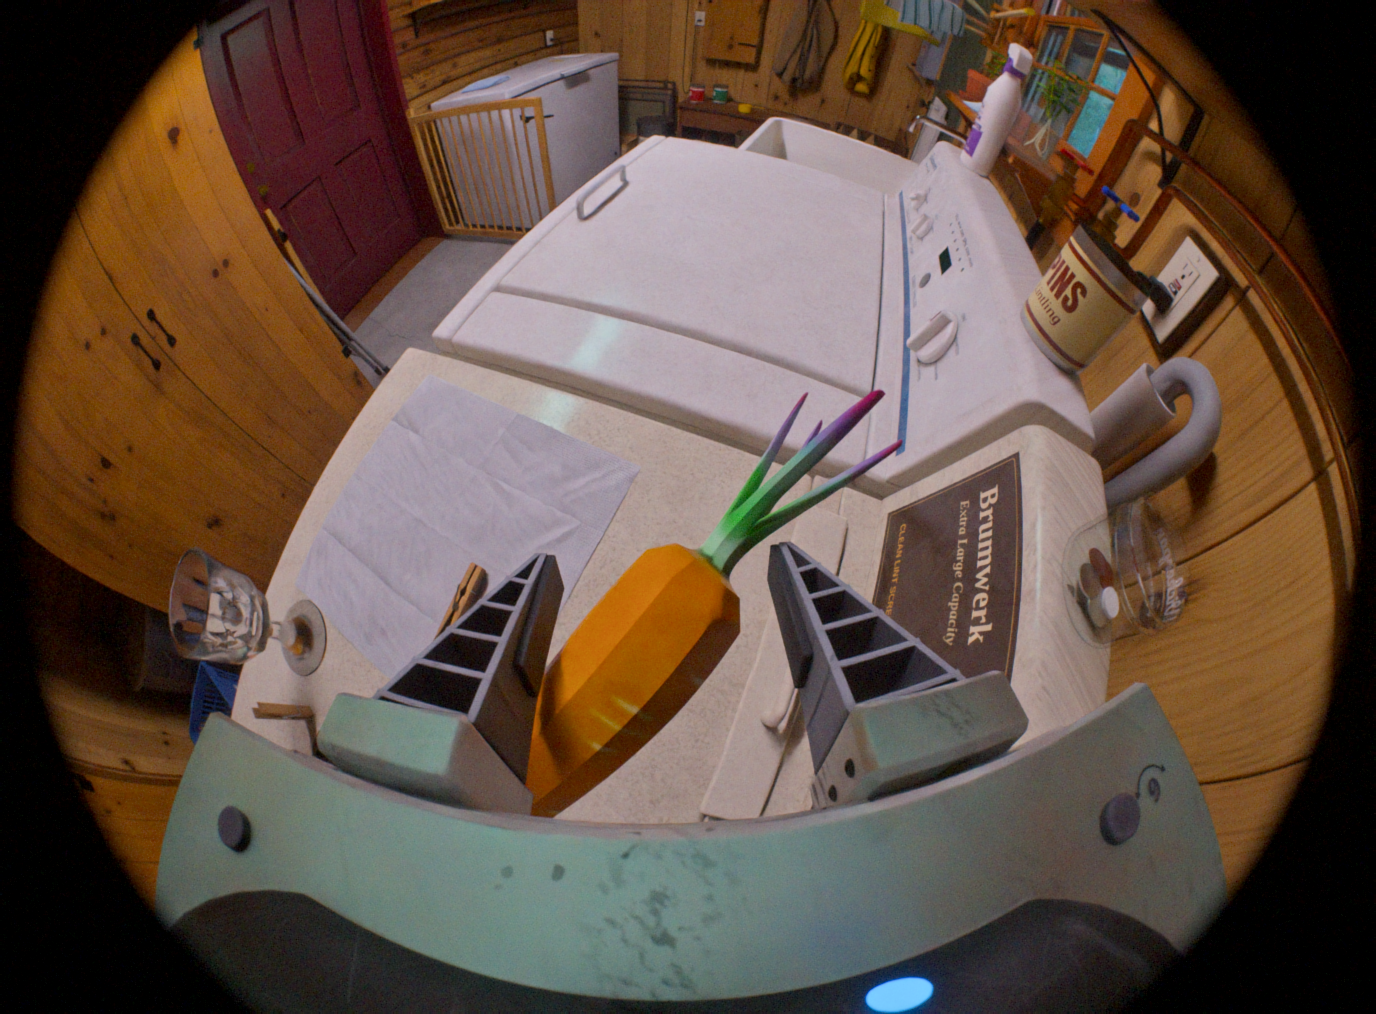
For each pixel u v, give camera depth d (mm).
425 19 797
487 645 68
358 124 1048
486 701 56
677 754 270
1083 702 136
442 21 885
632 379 399
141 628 437
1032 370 228
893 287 497
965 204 365
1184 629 150
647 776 262
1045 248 455
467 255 1855
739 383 404
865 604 73
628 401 409
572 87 1491
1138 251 215
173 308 384
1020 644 163
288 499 1031
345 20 482
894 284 501
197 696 619
